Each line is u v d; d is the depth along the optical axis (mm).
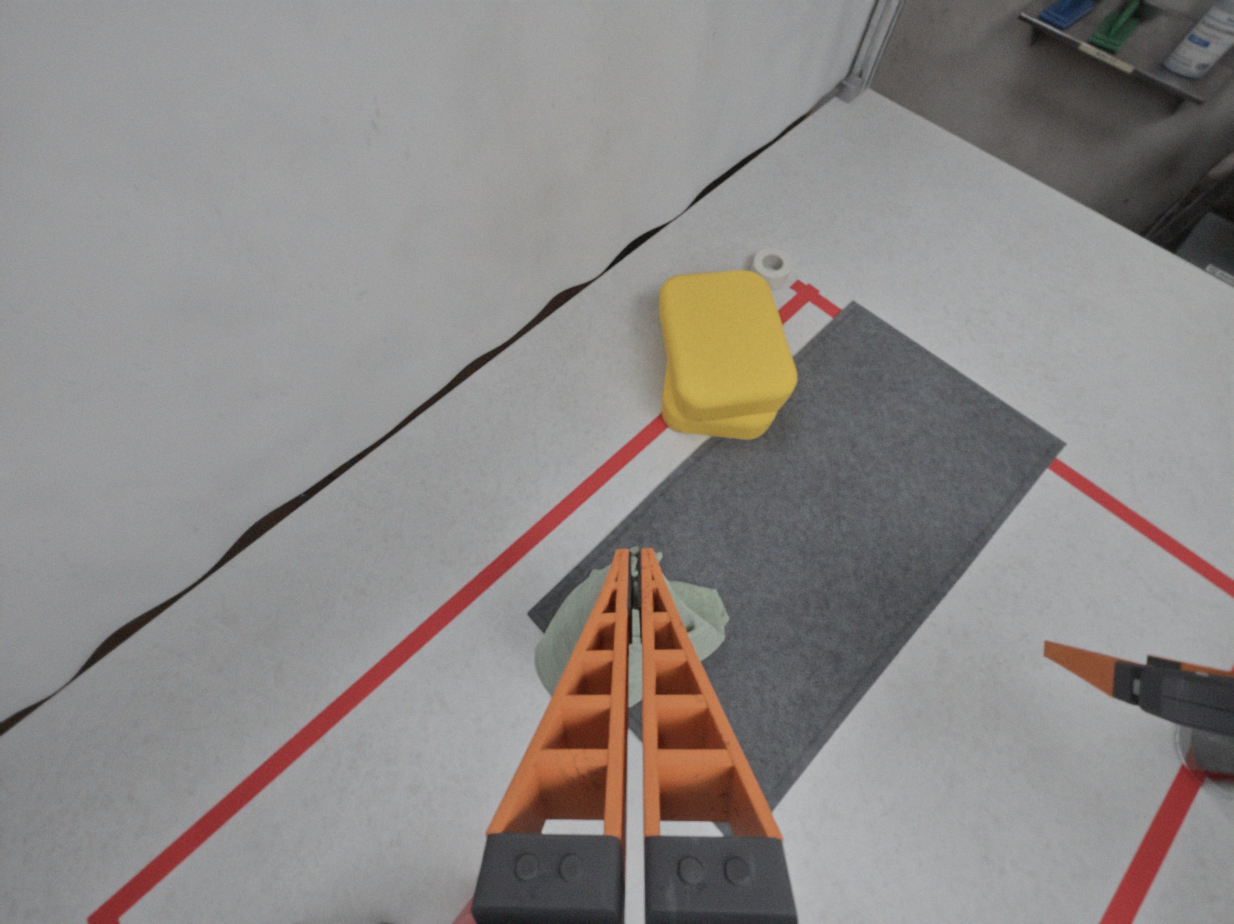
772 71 774
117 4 291
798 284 782
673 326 646
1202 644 585
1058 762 542
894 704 565
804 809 529
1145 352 731
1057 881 504
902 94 1662
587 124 585
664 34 587
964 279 783
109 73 305
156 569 568
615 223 751
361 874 512
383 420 674
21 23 270
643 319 761
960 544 626
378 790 539
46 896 508
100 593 543
